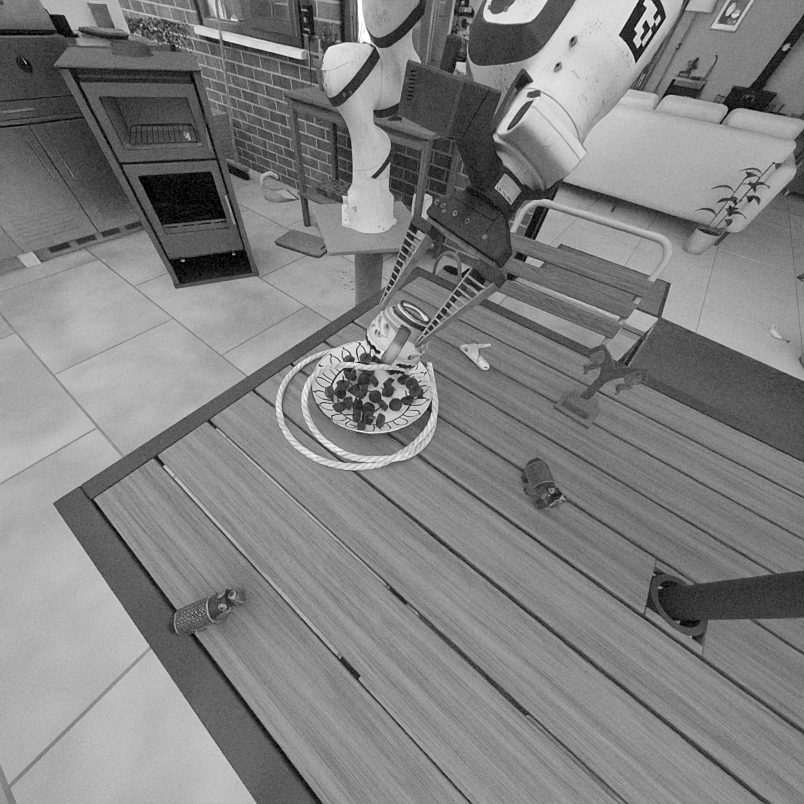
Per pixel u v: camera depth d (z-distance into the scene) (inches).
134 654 35.17
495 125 12.19
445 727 12.73
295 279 81.16
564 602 15.74
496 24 11.41
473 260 89.76
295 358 24.45
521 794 11.80
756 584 12.47
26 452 48.24
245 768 11.68
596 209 125.73
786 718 13.85
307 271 83.79
